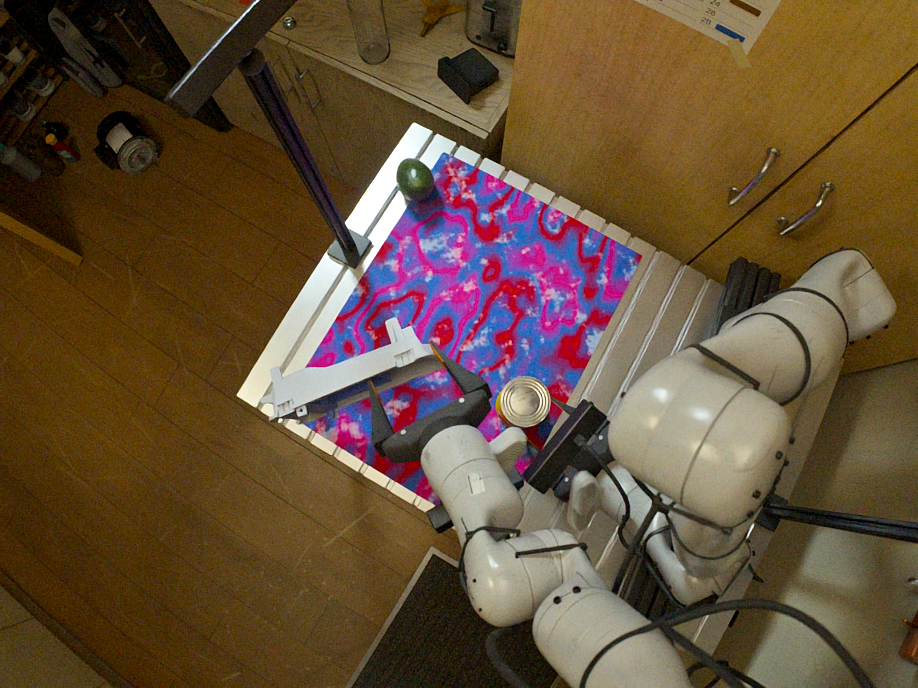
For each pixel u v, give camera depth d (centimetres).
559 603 36.6
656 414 33.8
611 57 73.4
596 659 31.1
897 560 74.3
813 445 116.8
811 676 77.3
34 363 187.3
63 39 180.0
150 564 173.2
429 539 174.9
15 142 203.9
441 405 91.4
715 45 61.4
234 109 179.7
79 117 208.0
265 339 188.1
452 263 96.1
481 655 167.1
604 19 67.6
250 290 191.6
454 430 56.5
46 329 189.8
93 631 168.1
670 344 93.3
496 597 41.2
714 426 31.5
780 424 30.7
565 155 102.9
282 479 178.9
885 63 49.0
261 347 187.6
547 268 95.7
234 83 157.7
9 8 174.4
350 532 175.5
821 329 43.2
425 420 61.2
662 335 93.6
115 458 180.3
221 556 173.9
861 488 92.8
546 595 42.2
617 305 94.4
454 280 95.5
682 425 32.6
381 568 173.2
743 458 29.9
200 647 167.7
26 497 177.4
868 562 80.5
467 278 95.5
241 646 168.0
